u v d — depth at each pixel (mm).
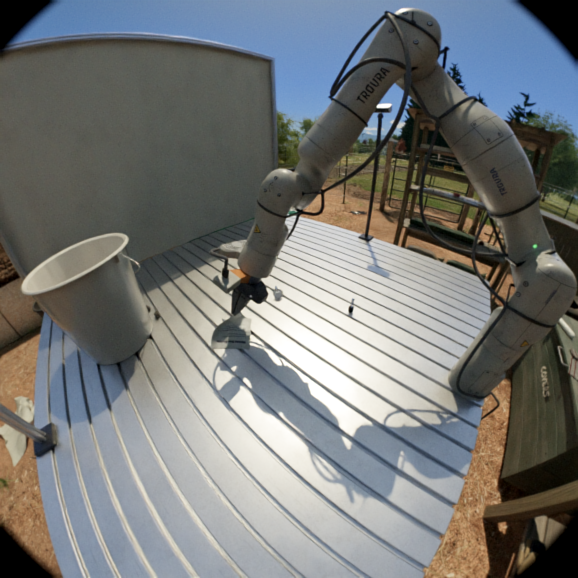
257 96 951
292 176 311
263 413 372
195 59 645
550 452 421
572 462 322
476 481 662
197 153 891
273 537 202
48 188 502
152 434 321
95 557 130
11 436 704
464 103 192
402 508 217
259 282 458
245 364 466
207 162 951
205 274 785
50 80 335
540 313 202
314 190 360
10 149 346
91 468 245
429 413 341
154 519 204
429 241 2303
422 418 336
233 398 397
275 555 185
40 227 531
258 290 445
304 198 348
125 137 633
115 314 402
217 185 1053
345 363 461
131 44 450
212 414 367
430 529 187
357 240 1013
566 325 700
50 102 376
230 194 1133
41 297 280
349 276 751
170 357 476
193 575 149
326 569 161
